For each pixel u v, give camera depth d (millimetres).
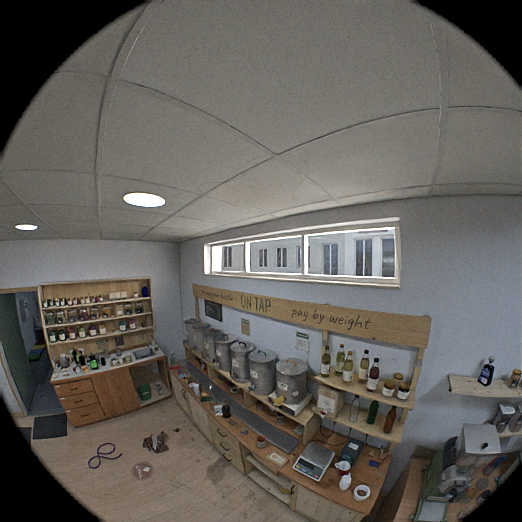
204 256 2600
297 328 1589
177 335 3225
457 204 799
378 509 817
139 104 298
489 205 667
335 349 1363
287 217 1604
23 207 491
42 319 1296
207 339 2087
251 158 661
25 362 1259
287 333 1664
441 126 349
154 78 235
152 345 2746
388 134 460
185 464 1405
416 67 195
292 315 1530
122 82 206
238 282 2094
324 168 738
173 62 209
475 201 723
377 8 84
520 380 477
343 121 437
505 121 189
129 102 277
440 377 873
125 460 1161
